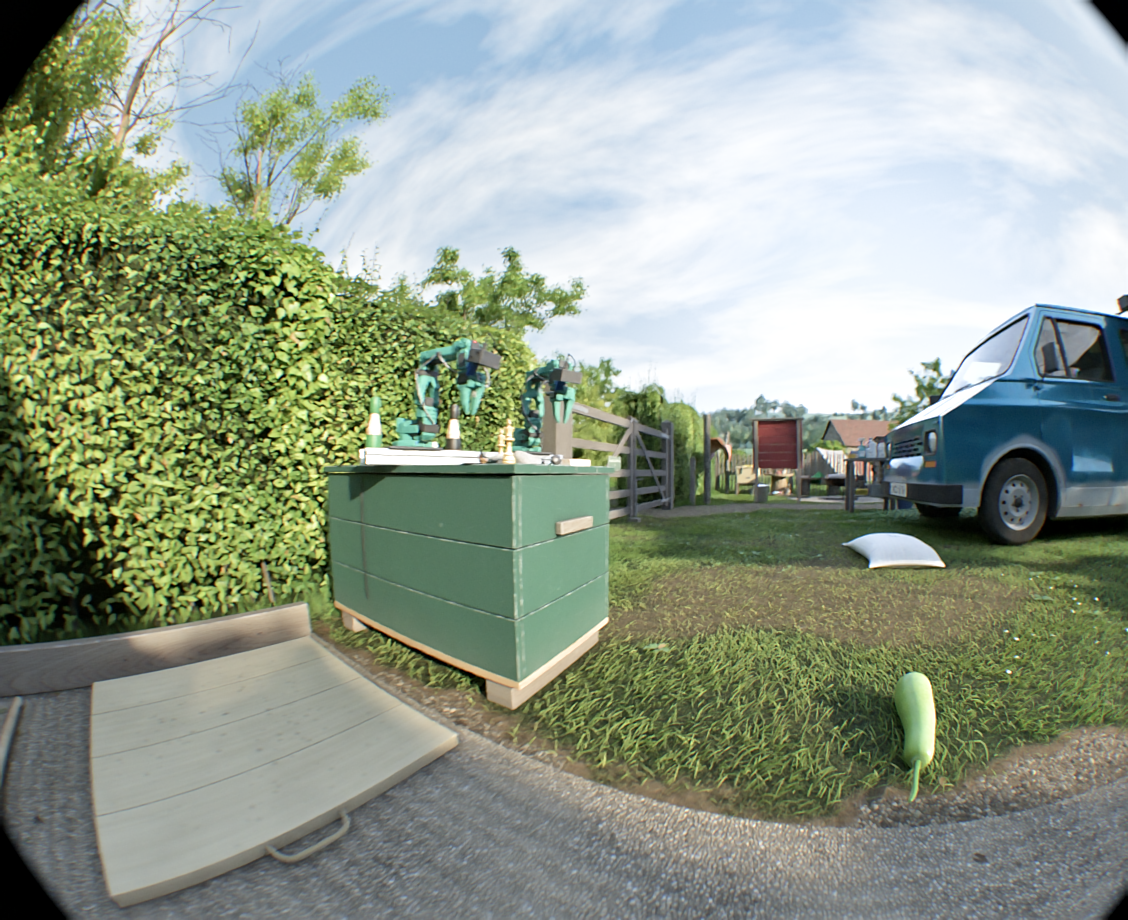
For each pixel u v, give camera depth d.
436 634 0.870
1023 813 0.182
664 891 0.306
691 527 3.722
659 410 5.817
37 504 0.351
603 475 1.130
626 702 0.800
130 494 0.608
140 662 0.480
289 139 6.205
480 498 0.794
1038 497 1.574
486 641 0.790
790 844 0.347
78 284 0.449
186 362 0.878
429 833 0.389
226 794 0.298
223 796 0.290
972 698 0.530
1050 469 1.515
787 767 0.525
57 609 0.420
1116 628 0.405
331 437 1.394
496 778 0.539
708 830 0.409
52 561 0.393
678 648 1.101
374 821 0.386
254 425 1.126
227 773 0.340
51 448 0.395
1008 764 0.297
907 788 0.375
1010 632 0.717
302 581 1.259
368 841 0.343
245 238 0.936
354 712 0.632
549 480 0.869
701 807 0.465
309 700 0.631
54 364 0.387
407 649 1.029
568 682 0.898
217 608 1.027
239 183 5.943
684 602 1.533
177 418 0.877
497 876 0.329
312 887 0.227
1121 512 1.070
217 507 1.049
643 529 3.638
